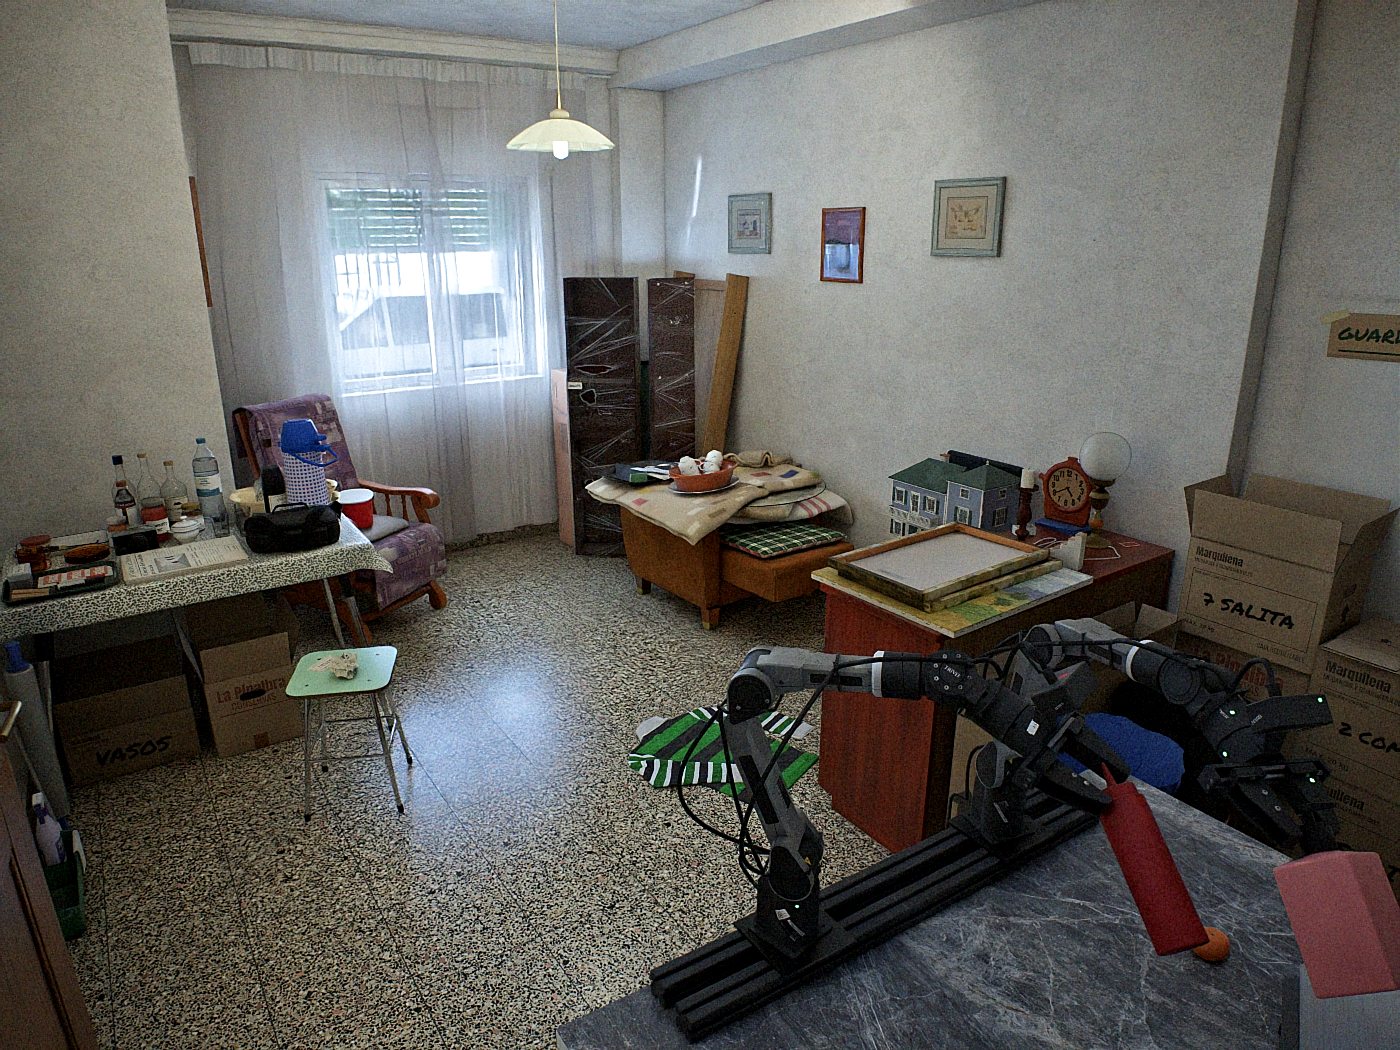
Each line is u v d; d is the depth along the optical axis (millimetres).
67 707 2874
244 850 2687
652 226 5350
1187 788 2331
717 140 4829
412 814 2869
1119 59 2946
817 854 1265
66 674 3177
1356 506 2536
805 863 1222
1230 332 2705
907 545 2874
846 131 4039
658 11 4034
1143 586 2896
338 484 4357
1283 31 2422
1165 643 2635
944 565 2699
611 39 4612
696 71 4541
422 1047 2022
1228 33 2542
